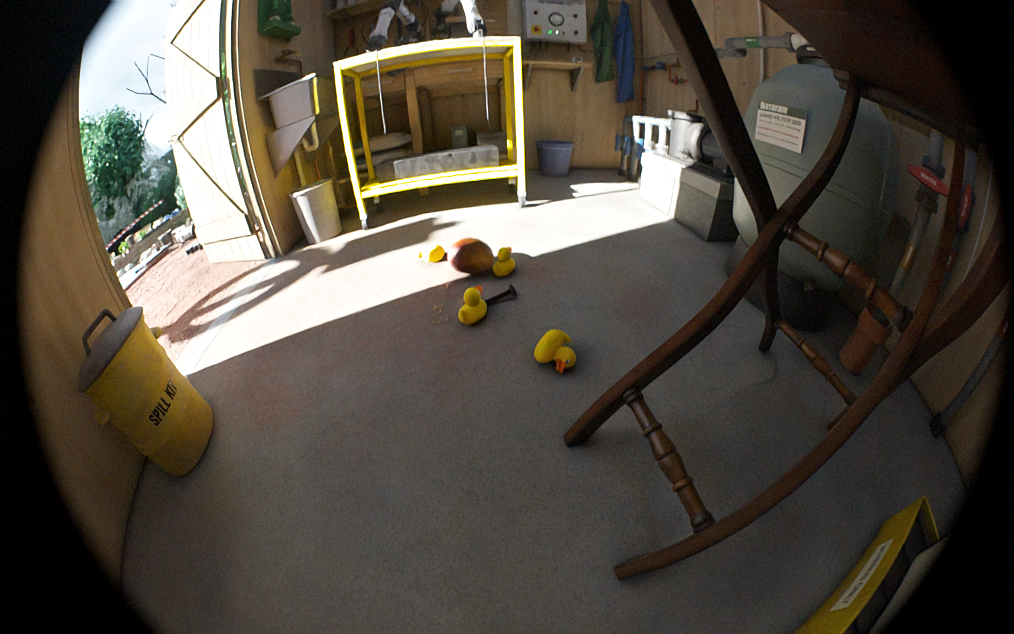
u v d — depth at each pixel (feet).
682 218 4.173
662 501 1.143
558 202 5.060
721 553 0.800
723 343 2.042
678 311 2.429
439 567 0.932
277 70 2.885
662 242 3.640
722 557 0.779
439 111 6.390
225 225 3.421
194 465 0.981
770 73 2.464
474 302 2.323
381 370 2.000
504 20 5.049
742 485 1.082
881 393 0.355
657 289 2.730
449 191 6.073
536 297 2.696
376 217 4.991
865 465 0.721
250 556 0.675
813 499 0.793
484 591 0.839
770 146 1.645
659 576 0.804
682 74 4.641
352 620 0.591
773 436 1.270
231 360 1.970
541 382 1.899
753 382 1.667
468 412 1.718
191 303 2.909
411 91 4.557
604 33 5.154
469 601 0.791
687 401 1.650
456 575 0.903
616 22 5.186
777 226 0.919
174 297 3.131
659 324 2.303
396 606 0.720
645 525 1.053
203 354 1.988
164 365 0.969
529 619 0.713
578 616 0.705
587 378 1.902
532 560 0.974
